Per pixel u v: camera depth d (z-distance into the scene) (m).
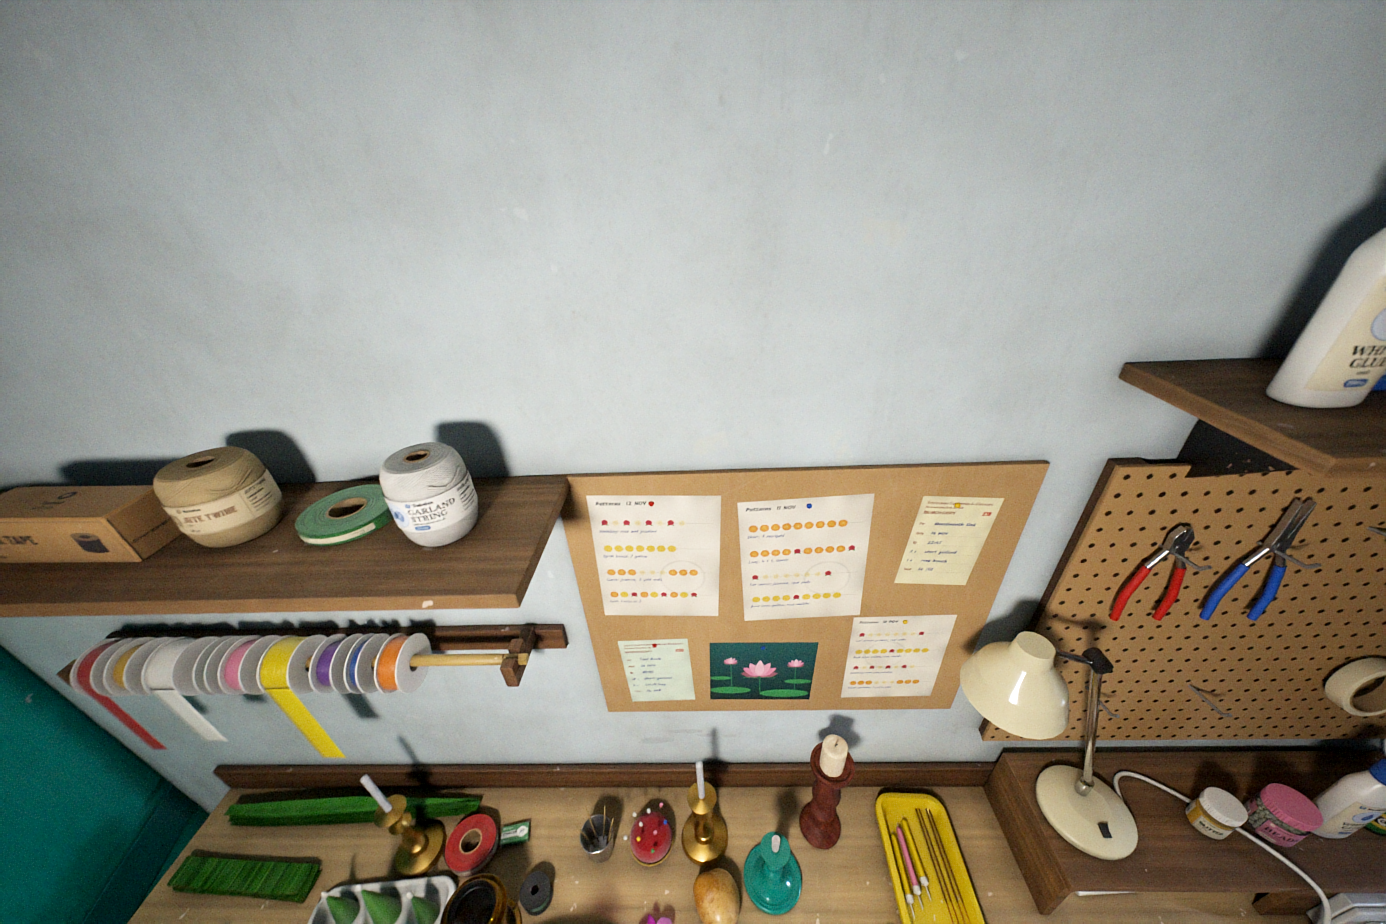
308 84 0.398
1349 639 0.699
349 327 0.505
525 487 0.575
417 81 0.396
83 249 0.469
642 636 0.743
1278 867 0.725
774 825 0.917
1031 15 0.368
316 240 0.461
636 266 0.468
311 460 0.595
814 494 0.596
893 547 0.639
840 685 0.799
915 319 0.490
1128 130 0.404
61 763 0.870
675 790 0.977
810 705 0.831
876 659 0.761
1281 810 0.725
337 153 0.423
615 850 0.895
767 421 0.555
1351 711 0.716
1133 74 0.385
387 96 0.401
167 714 0.901
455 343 0.512
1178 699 0.782
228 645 0.687
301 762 0.986
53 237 0.464
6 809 0.788
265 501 0.510
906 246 0.454
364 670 0.660
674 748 0.931
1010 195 0.431
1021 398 0.534
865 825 0.910
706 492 0.597
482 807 0.967
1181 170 0.418
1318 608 0.667
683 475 0.584
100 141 0.422
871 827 0.907
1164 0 0.362
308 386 0.542
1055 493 0.600
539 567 0.683
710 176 0.427
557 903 0.833
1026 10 0.366
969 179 0.425
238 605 0.440
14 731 0.813
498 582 0.441
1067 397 0.532
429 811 0.944
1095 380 0.521
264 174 0.433
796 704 0.830
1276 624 0.685
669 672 0.789
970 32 0.373
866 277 0.470
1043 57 0.380
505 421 0.561
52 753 0.859
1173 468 0.552
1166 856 0.743
